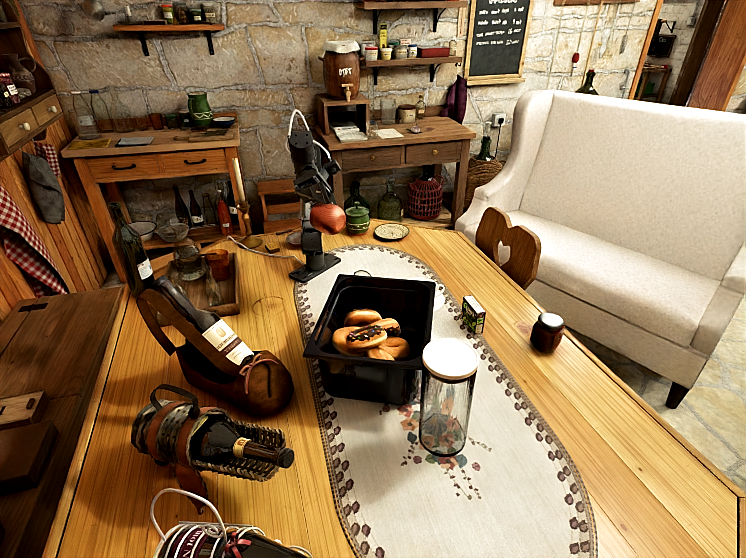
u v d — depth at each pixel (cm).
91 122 262.3
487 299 135.4
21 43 202.9
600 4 310.5
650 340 189.0
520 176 256.4
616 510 80.3
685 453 90.2
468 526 77.7
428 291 113.2
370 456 89.3
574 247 221.5
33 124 188.9
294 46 278.6
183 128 273.6
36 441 123.8
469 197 326.3
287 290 140.1
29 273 196.0
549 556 73.7
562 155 242.3
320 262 147.1
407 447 91.0
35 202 213.3
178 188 304.5
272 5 264.8
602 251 218.2
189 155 255.4
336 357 91.7
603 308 200.0
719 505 81.4
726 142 189.9
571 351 115.5
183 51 264.9
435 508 80.3
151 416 82.2
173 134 264.1
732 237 194.8
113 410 100.1
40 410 136.4
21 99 192.4
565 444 91.8
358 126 300.0
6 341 167.9
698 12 515.4
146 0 248.6
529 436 93.2
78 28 247.4
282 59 280.5
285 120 299.8
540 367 110.6
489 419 96.9
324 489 83.6
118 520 79.4
